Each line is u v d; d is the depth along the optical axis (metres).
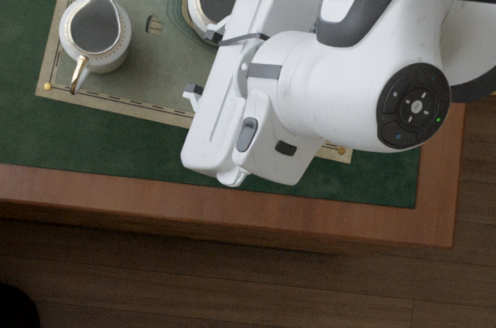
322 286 2.236
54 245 2.225
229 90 1.314
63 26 1.542
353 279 2.239
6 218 2.168
